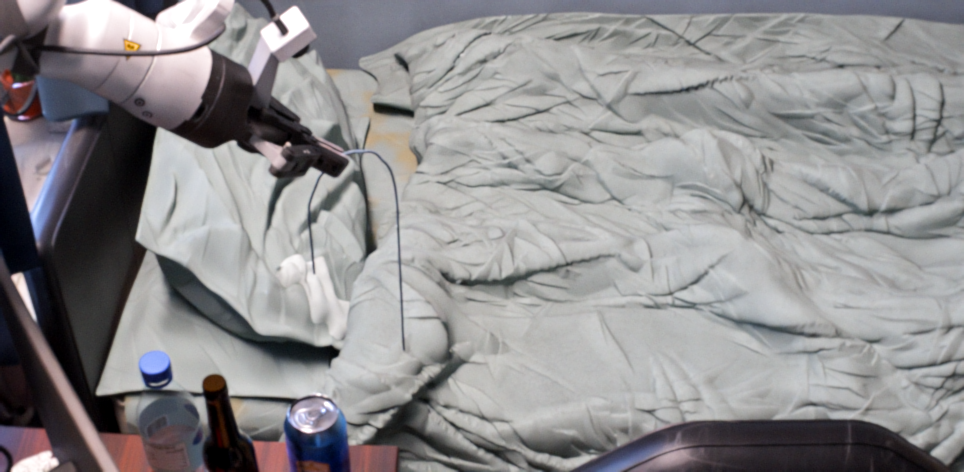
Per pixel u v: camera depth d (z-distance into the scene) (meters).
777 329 1.768
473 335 1.798
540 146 2.028
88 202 1.740
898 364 1.749
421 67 2.185
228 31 2.049
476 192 2.022
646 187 2.045
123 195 1.917
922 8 2.382
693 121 2.179
